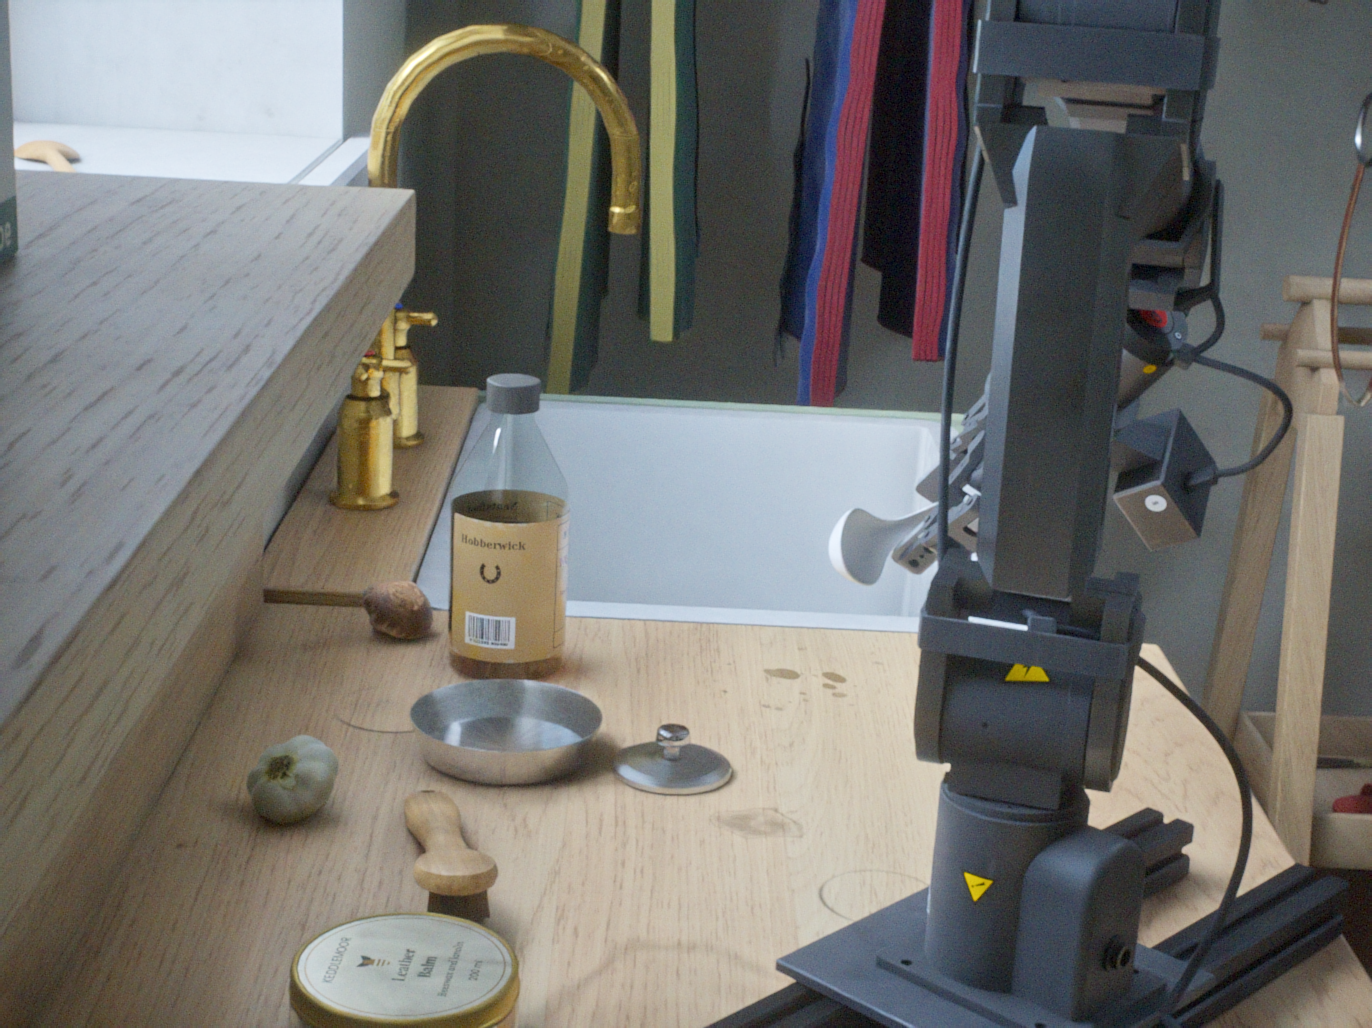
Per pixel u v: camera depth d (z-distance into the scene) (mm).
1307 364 2538
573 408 2012
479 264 2999
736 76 2928
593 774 1206
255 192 576
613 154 1664
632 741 1255
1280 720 2592
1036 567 861
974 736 886
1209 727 903
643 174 2965
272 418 379
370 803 1154
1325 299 2586
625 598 2060
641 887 1076
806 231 2481
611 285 3010
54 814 246
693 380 3051
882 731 1291
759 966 1005
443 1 2677
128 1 1820
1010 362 836
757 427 2016
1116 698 864
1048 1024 887
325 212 550
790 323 2521
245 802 1147
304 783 1109
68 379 367
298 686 1309
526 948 1010
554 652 1339
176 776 1174
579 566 2051
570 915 1044
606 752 1237
